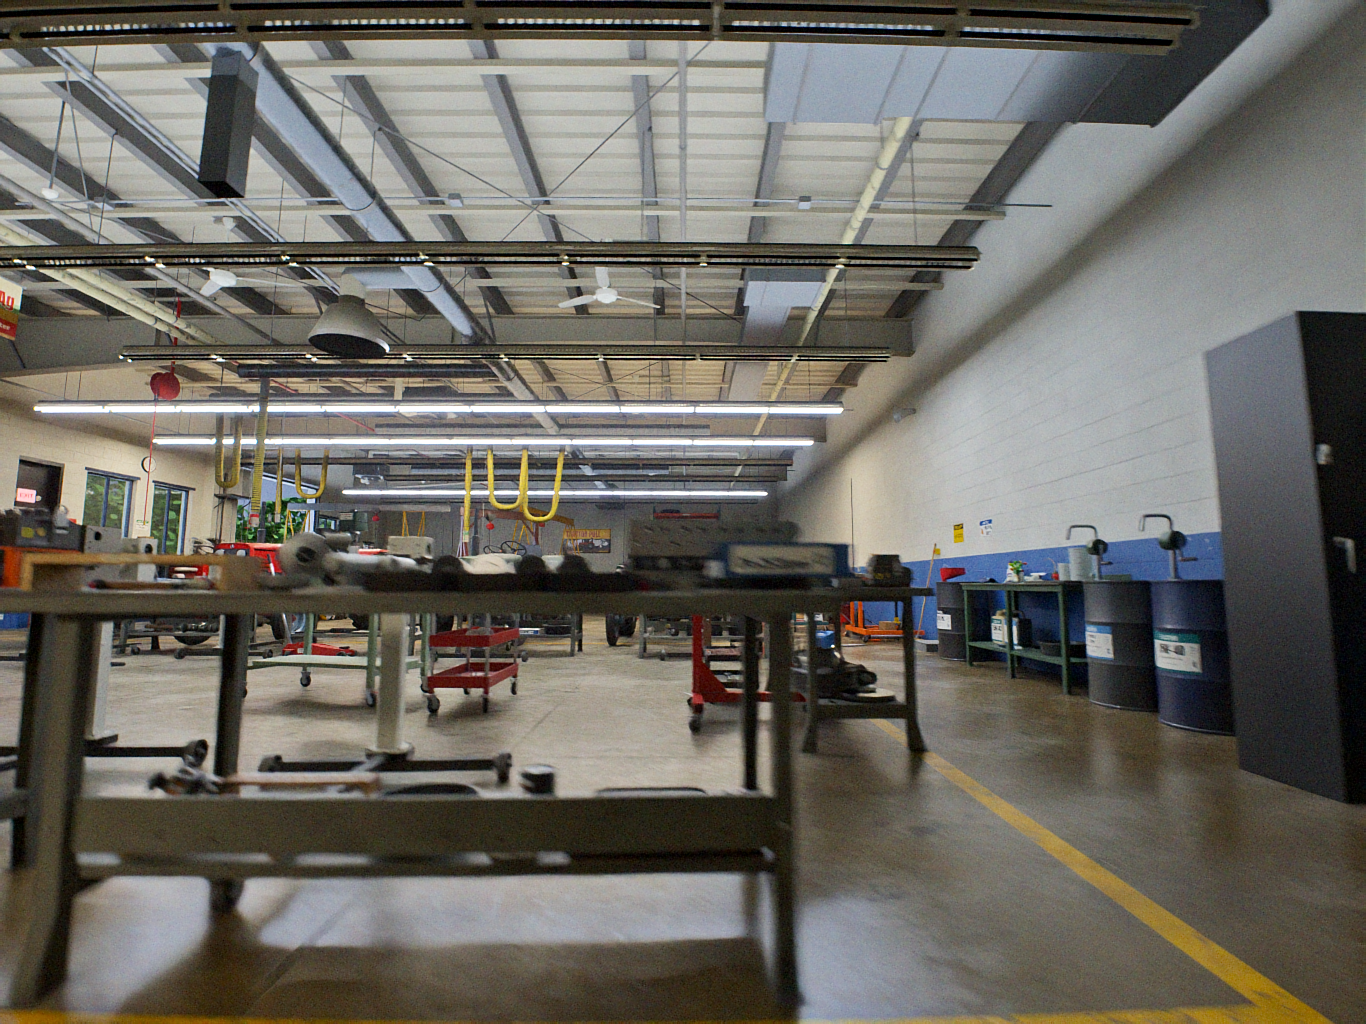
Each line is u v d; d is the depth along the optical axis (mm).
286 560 1576
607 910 1656
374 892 1737
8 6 3032
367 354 7006
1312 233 3445
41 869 1296
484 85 5145
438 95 5570
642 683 5462
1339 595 2463
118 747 2860
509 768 2819
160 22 3158
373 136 5730
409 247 5475
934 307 8924
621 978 1365
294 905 1657
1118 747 3278
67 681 1340
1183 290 4396
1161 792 2560
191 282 8436
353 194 5077
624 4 3056
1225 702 3510
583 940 1514
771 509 24314
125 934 1492
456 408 10284
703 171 6718
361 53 5152
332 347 6836
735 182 6904
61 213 5856
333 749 3236
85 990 1277
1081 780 2735
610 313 10295
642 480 17591
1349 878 1771
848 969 1397
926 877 1841
